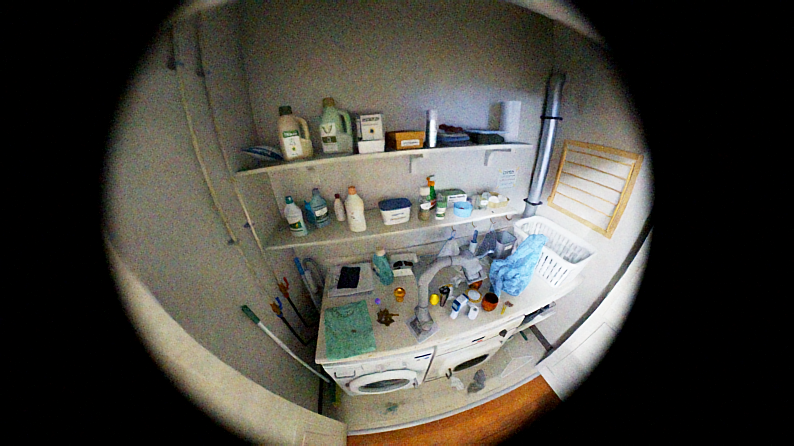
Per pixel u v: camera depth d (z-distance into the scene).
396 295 0.960
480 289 0.993
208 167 0.525
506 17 0.757
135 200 0.260
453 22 0.765
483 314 0.839
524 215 1.327
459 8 0.732
